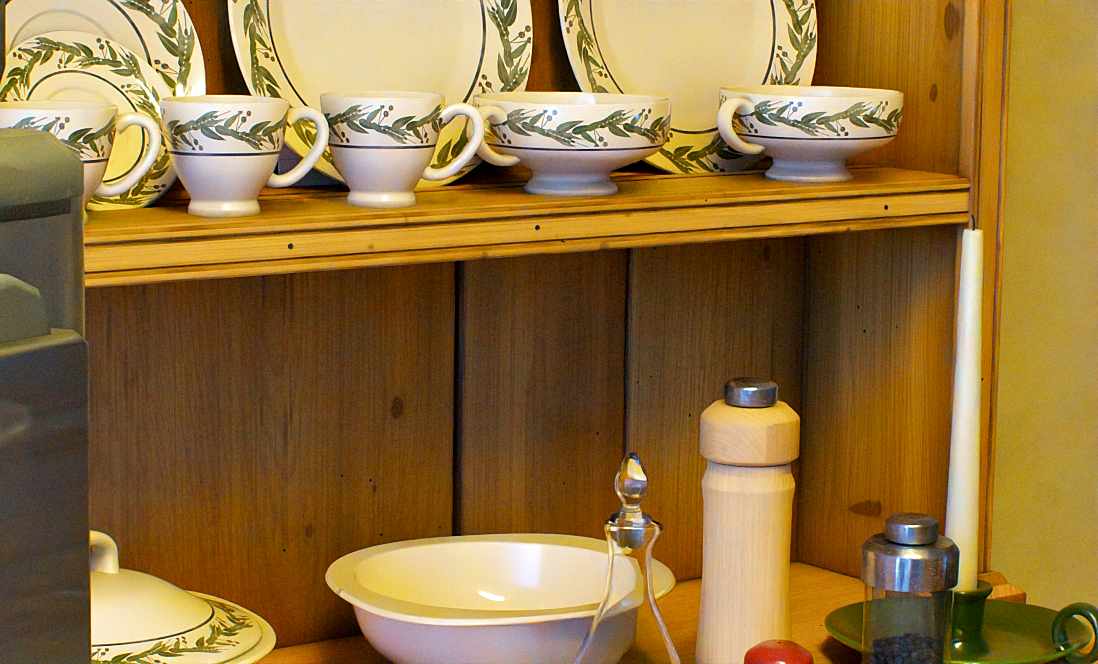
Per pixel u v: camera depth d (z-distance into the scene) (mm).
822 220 1755
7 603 169
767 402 1576
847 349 1954
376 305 1760
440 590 1748
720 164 1856
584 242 1639
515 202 1623
